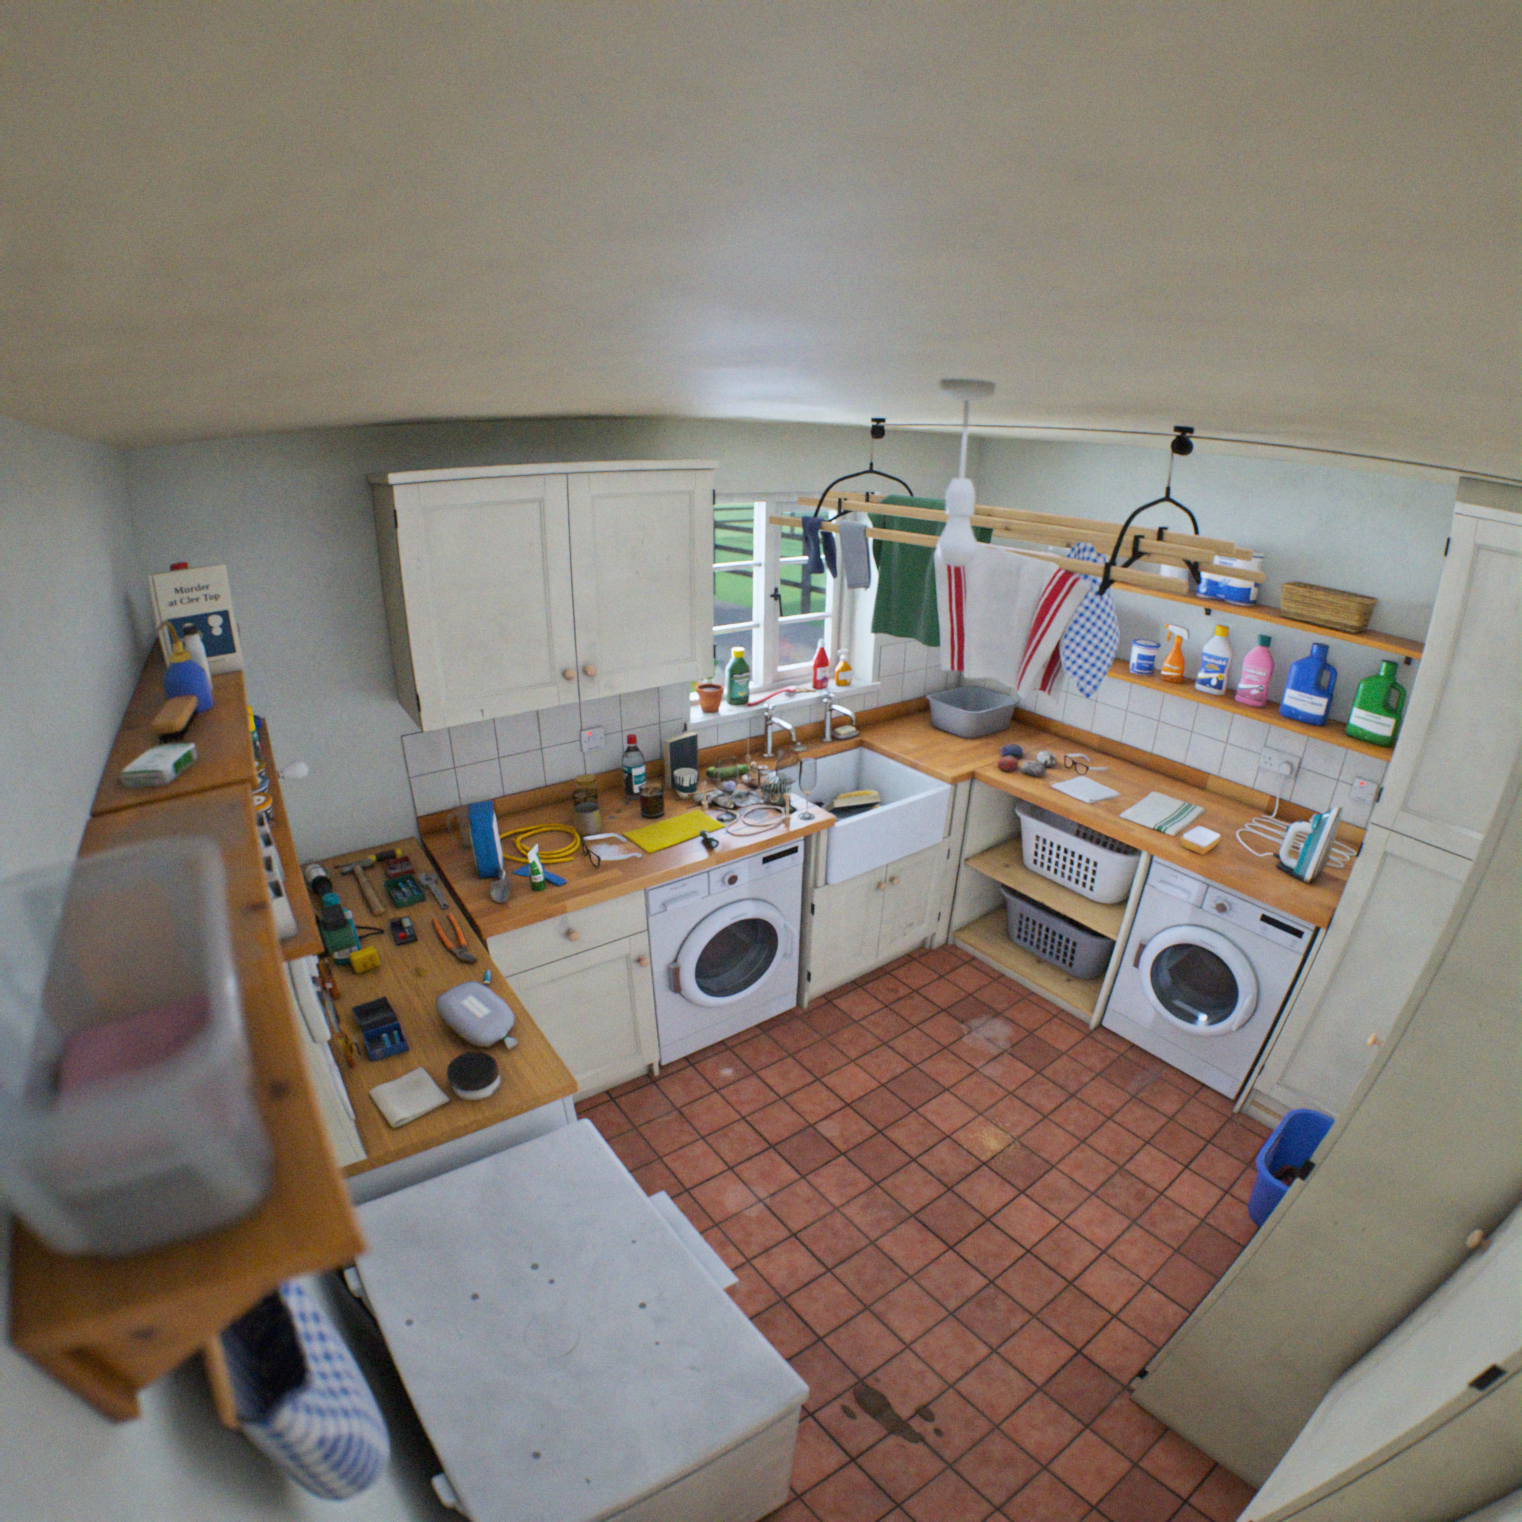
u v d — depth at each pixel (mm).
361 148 199
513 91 174
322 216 260
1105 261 344
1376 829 1833
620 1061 2443
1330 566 2275
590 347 735
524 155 225
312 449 1831
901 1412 1464
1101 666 1982
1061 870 2955
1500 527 1412
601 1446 821
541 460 2233
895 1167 2226
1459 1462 473
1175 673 2715
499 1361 935
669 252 375
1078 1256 1873
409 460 2001
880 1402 1491
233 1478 367
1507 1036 773
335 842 2241
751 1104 2484
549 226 316
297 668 2010
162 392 702
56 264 235
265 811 1365
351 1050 1416
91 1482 218
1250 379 675
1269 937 2190
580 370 940
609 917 2212
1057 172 232
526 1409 864
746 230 335
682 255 383
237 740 1047
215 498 1722
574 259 381
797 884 2705
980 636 1739
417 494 1772
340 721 2137
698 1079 2590
